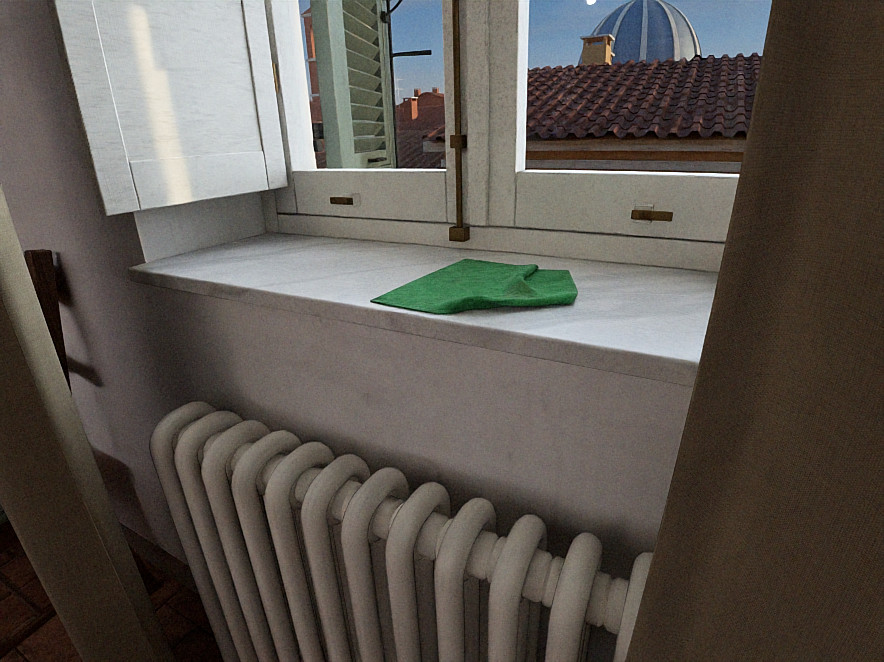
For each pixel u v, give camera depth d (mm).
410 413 622
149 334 871
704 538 240
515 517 599
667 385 449
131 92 644
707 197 610
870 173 162
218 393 826
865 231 166
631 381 465
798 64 150
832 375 183
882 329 159
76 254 903
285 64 865
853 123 165
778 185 168
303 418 734
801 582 196
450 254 773
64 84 736
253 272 707
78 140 769
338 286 627
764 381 208
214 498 633
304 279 663
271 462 624
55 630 1130
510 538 466
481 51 668
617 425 489
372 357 619
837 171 172
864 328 167
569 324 482
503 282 613
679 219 635
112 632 714
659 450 476
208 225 889
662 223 647
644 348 424
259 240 932
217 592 745
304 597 635
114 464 1188
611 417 489
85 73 586
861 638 159
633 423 479
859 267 169
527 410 534
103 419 1119
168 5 666
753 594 231
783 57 143
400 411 629
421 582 554
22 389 568
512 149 708
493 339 482
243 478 594
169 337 840
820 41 153
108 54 609
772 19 133
